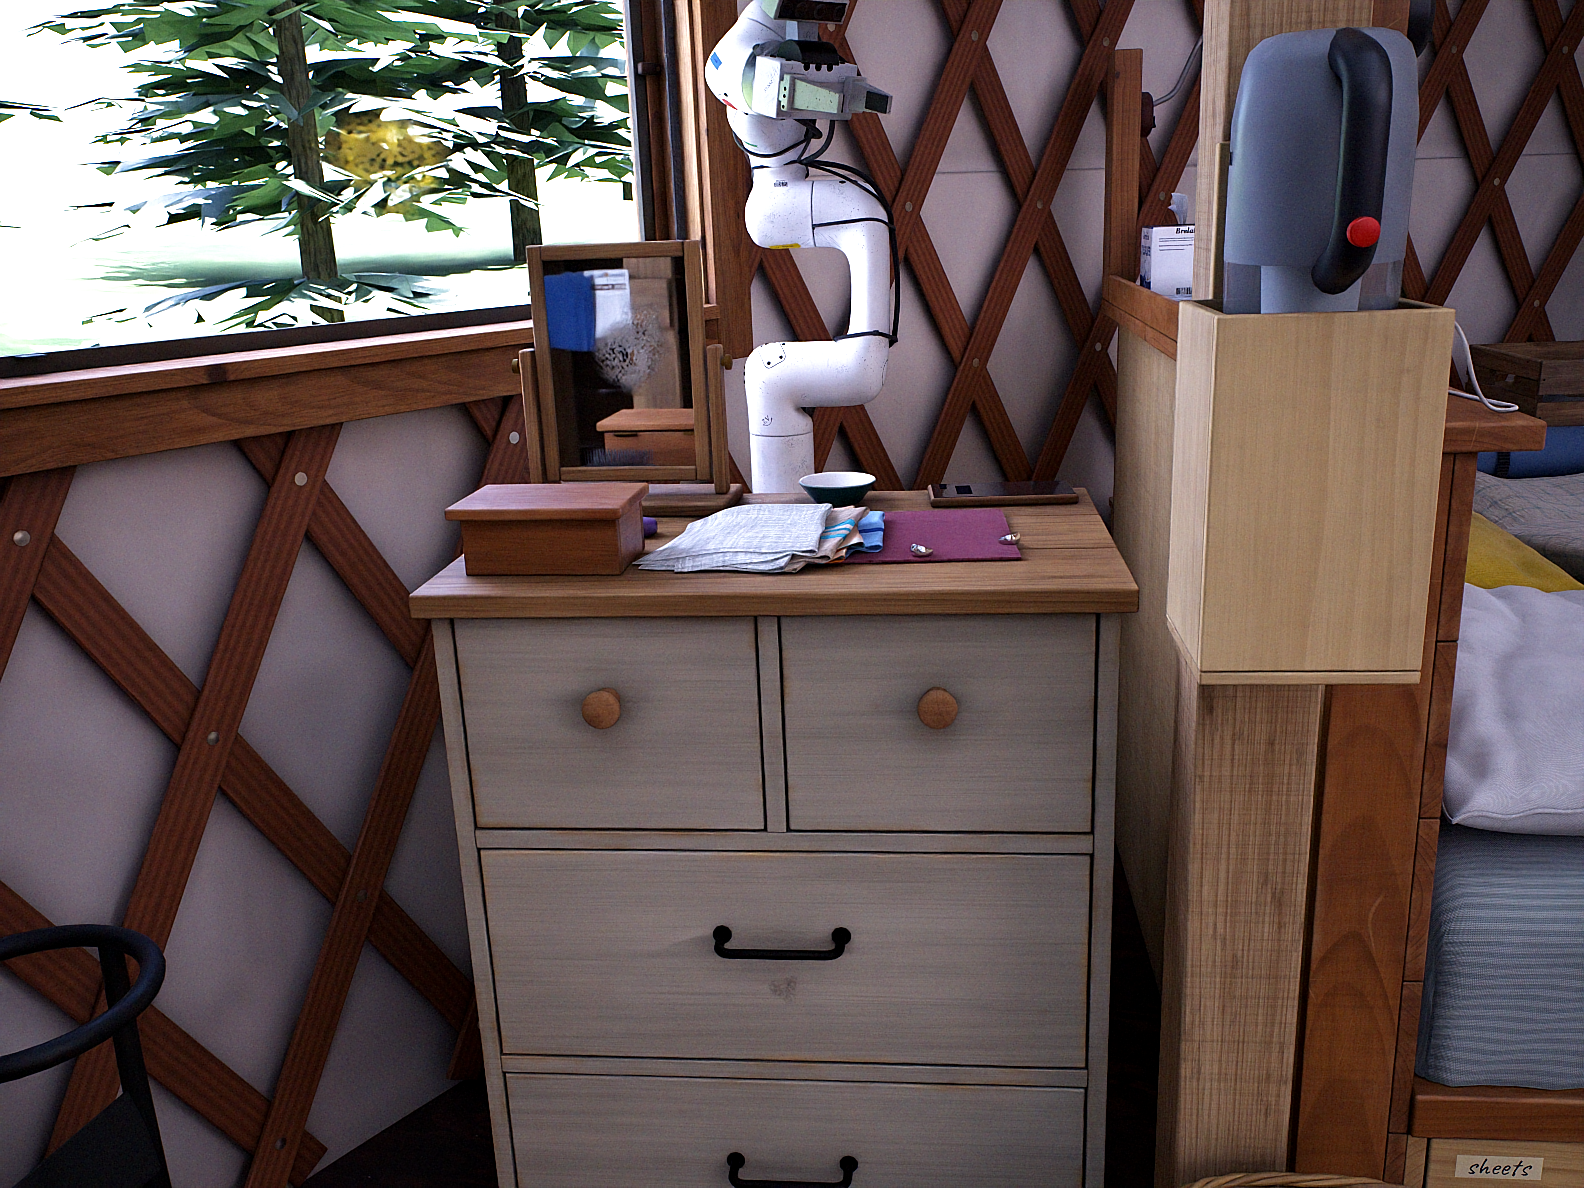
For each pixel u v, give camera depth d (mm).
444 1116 1793
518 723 1199
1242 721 995
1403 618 821
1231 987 1057
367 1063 1747
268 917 1600
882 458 2231
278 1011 1629
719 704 1176
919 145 2135
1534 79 2866
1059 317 2451
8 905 1325
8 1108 1377
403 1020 1782
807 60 1346
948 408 2289
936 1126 1277
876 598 1120
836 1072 1271
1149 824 2078
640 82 1835
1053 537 1268
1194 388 850
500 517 1178
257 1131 1598
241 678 1487
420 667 1673
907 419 2286
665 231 1911
